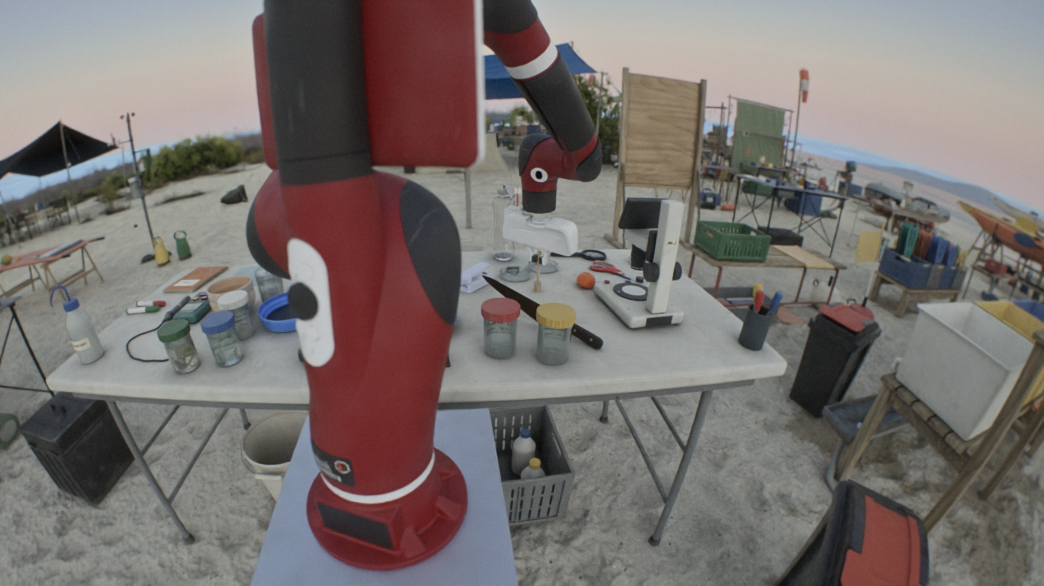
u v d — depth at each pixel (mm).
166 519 1170
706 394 803
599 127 11110
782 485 1192
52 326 2652
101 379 718
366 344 331
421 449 392
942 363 715
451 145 257
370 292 321
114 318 2734
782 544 979
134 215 7979
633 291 940
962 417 620
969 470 548
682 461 914
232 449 1525
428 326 347
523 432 1328
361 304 317
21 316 2912
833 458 1178
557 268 1194
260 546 1128
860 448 1038
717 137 7034
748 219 5053
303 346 333
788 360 1910
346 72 247
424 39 230
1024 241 2319
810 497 1110
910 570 397
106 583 886
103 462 1227
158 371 752
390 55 247
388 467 373
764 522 1074
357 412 346
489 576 388
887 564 436
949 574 600
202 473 1392
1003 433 449
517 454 1342
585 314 925
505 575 388
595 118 10616
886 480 1057
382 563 395
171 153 15783
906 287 2149
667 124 3272
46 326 2658
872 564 452
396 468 378
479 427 607
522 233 985
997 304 804
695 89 3095
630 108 3221
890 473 1078
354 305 314
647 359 748
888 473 1082
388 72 254
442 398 711
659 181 3532
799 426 1447
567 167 774
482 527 448
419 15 223
